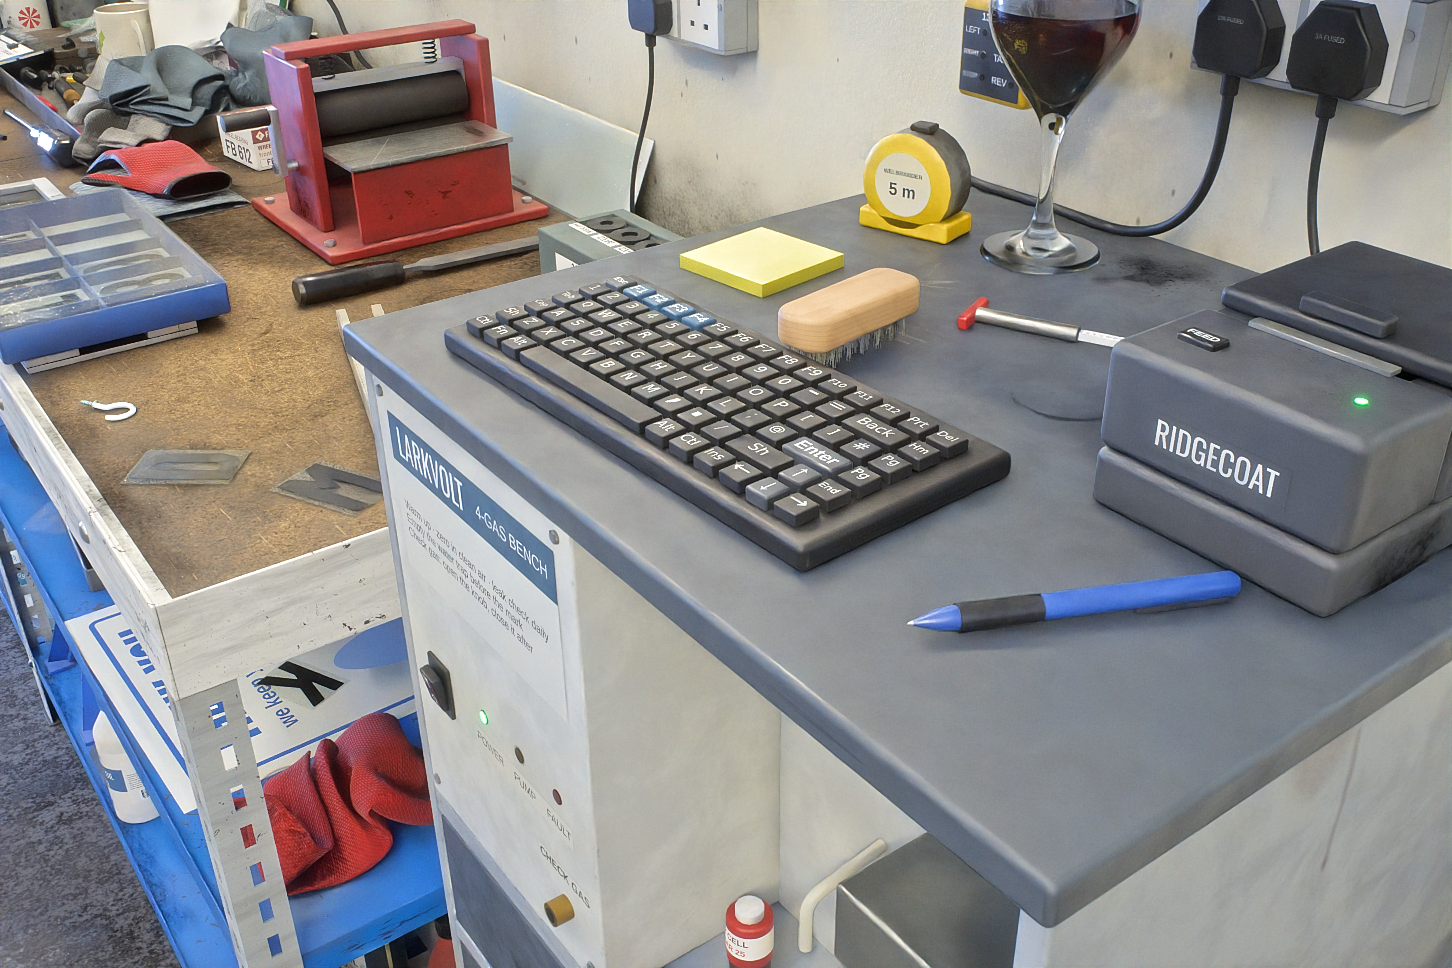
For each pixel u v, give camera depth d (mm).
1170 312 839
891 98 1173
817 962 860
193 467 1078
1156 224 925
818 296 775
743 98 1341
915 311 801
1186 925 522
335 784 1238
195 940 1582
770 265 890
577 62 1573
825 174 1274
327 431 1128
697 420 674
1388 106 786
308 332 1305
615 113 1539
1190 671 533
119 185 1630
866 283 791
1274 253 920
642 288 825
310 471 1066
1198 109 934
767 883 887
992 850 456
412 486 841
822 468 634
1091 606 555
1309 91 800
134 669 1439
